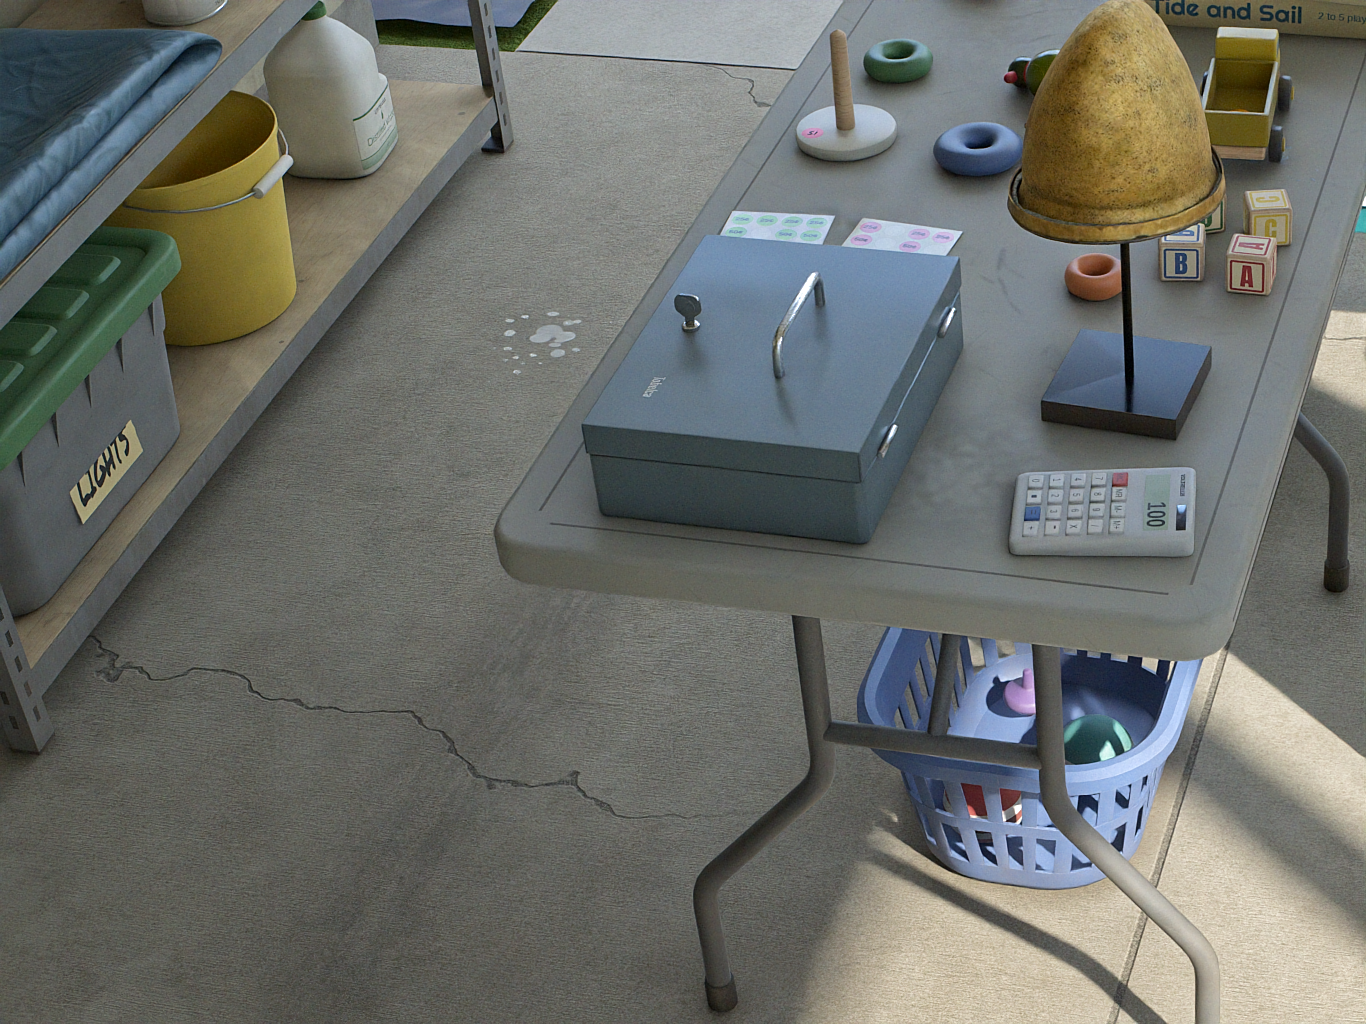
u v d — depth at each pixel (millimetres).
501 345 3712
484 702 3149
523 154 4114
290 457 3523
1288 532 3376
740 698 3149
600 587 2156
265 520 3420
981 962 2834
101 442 3181
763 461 2097
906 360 2168
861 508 2113
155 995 2804
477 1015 2782
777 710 3133
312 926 2879
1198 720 3115
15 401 2969
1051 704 2402
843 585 2106
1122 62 2036
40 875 2940
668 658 3204
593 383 2314
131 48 3159
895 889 2915
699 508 2144
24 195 2890
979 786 2900
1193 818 2994
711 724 3116
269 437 3558
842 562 2123
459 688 3168
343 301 3677
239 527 3410
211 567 3349
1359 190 2556
